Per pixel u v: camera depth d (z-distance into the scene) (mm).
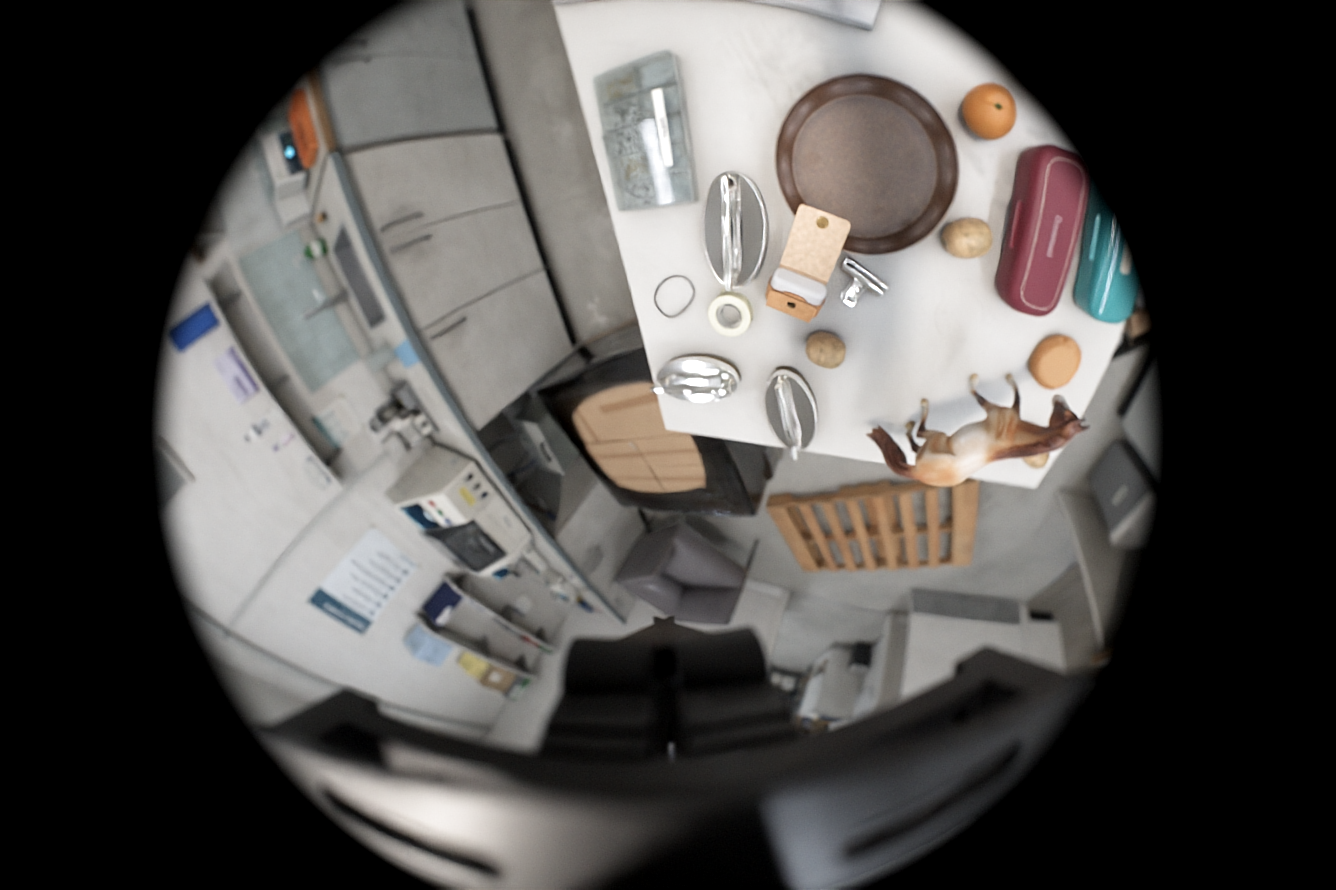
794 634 3380
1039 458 225
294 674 748
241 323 608
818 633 3067
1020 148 106
